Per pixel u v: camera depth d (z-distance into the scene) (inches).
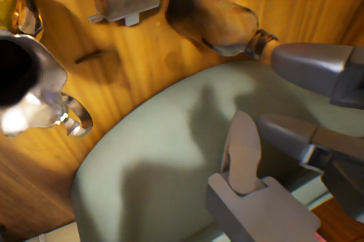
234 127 4.20
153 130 9.08
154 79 9.92
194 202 6.43
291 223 2.58
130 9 6.43
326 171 3.84
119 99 10.16
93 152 11.35
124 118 10.60
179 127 8.39
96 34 8.00
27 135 10.25
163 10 7.99
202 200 6.30
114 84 9.56
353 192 3.30
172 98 9.52
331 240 19.87
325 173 3.87
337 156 3.74
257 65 9.74
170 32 8.62
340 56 3.09
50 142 10.87
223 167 3.91
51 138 10.72
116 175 9.38
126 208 8.22
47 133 10.45
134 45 8.62
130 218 7.88
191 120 8.28
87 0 7.21
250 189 3.18
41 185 13.01
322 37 11.28
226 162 3.84
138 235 7.29
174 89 9.79
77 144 11.41
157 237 6.70
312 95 7.18
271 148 6.01
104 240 8.67
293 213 2.65
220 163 6.61
